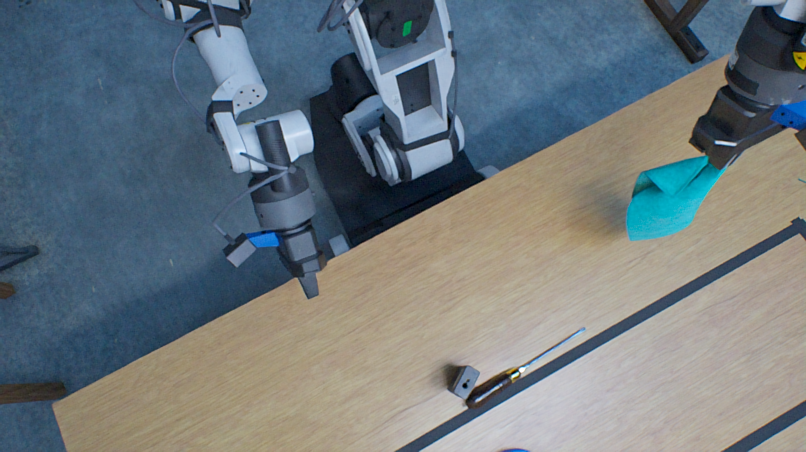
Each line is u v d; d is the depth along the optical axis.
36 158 1.824
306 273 0.760
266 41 1.954
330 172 1.628
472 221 1.004
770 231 0.998
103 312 1.678
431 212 1.009
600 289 0.967
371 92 1.503
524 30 1.967
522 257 0.984
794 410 0.910
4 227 1.756
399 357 0.934
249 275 1.710
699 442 0.896
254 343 0.941
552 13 1.987
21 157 1.825
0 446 1.571
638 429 0.901
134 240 1.743
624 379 0.924
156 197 1.785
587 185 1.024
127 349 1.646
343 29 1.969
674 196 0.708
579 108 1.877
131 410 0.910
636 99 1.887
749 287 0.969
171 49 1.944
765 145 1.047
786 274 0.975
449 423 0.903
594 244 0.991
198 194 1.788
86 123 1.861
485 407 0.910
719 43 1.949
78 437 0.898
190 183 1.799
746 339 0.943
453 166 1.633
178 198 1.784
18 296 1.693
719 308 0.958
